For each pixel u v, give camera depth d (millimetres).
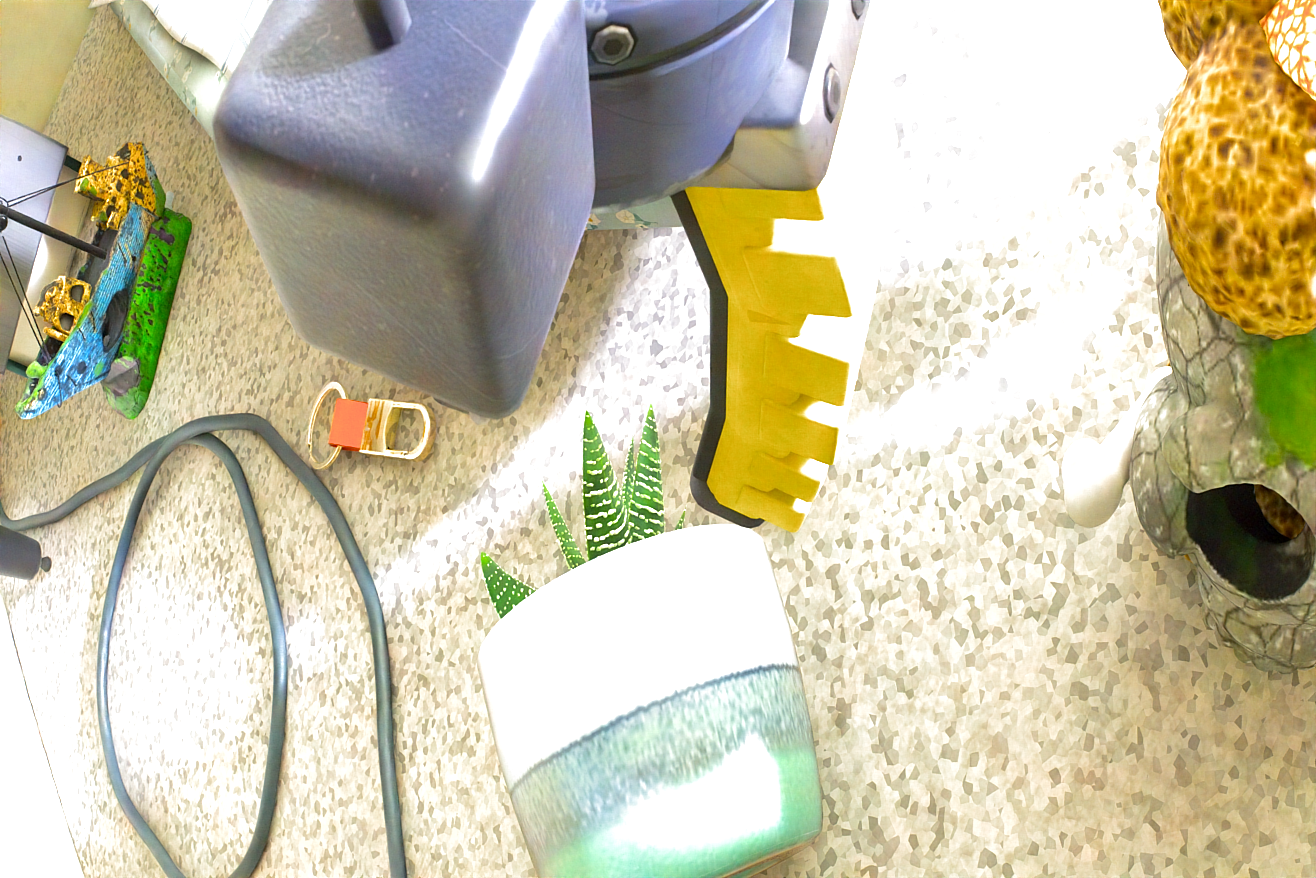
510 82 73
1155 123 277
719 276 132
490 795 356
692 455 339
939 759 277
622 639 244
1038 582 272
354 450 426
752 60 99
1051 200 290
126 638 502
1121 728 253
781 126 103
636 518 281
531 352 89
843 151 115
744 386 146
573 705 244
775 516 171
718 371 149
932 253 307
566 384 373
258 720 431
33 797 505
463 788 363
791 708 257
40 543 579
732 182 111
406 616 394
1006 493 281
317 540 431
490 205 72
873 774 286
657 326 357
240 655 446
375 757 389
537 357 92
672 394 348
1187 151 166
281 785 415
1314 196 150
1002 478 283
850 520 305
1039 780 261
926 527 292
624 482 313
